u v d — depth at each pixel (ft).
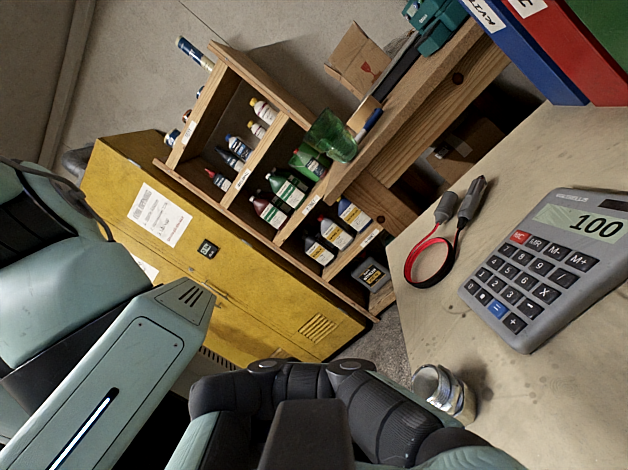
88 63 5.535
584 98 1.145
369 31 4.780
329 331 5.877
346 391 0.365
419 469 0.194
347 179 1.859
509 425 0.682
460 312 1.009
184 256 5.460
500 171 1.336
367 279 5.895
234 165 5.174
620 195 0.748
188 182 4.977
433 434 0.250
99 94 5.765
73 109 5.966
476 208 1.269
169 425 1.709
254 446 0.420
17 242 1.010
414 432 0.258
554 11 0.878
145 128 5.959
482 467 0.182
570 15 0.861
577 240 0.765
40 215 1.014
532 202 1.054
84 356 0.843
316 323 5.812
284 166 5.975
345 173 1.858
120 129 6.032
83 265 1.027
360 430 0.314
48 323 0.940
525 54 1.154
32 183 1.021
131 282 1.130
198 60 4.416
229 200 5.043
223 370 1.891
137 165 4.738
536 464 0.607
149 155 5.167
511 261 0.902
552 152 1.136
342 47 3.427
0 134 5.399
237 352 5.444
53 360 0.912
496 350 0.816
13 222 0.987
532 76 1.250
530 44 1.089
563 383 0.650
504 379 0.752
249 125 4.882
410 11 1.885
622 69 0.904
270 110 4.518
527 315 0.751
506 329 0.786
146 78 5.522
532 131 1.329
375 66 3.495
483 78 1.589
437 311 1.106
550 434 0.617
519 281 0.828
